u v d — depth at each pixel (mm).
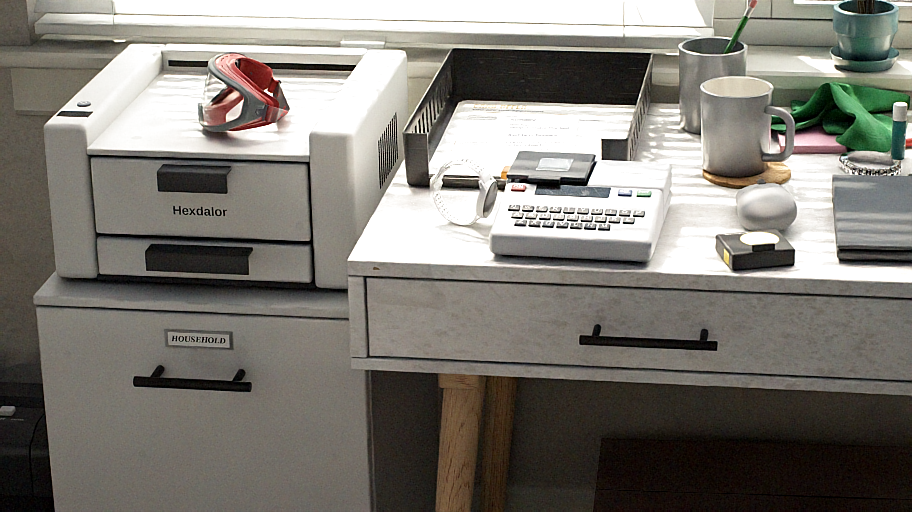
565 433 3106
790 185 2581
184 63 2885
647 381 2391
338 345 2603
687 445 2970
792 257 2349
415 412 2931
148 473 2704
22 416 2931
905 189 2504
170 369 2649
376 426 2676
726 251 2354
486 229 2472
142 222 2630
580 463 3119
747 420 3056
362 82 2730
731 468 2905
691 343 2328
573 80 2881
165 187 2581
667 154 2691
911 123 2779
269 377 2632
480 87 2904
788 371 2363
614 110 2828
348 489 2668
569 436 3107
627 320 2372
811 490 2844
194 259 2605
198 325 2623
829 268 2345
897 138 2644
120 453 2700
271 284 2636
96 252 2660
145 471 2704
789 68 2859
